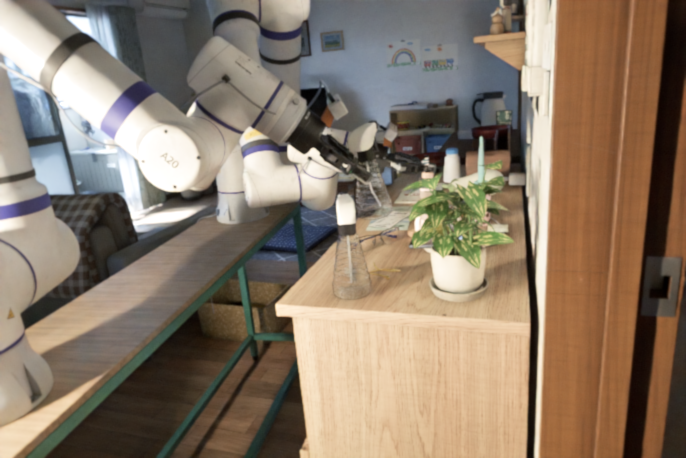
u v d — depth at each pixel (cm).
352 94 578.7
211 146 76.1
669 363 50.0
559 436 56.3
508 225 118.4
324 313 85.2
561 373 53.9
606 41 43.3
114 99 70.2
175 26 604.9
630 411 52.8
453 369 81.4
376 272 97.8
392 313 81.1
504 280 89.2
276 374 223.1
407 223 126.3
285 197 129.9
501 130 225.7
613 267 47.8
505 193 146.8
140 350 102.5
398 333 82.6
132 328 108.9
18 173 89.9
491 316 77.1
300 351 90.1
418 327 81.0
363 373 87.2
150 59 564.2
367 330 84.3
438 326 79.2
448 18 522.1
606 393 51.8
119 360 96.3
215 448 181.0
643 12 40.9
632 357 49.9
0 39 68.0
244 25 135.9
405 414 87.1
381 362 85.4
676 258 46.8
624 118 43.7
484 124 260.5
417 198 149.2
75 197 235.1
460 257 80.3
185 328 273.2
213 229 178.1
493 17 190.3
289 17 145.3
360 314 83.0
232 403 205.6
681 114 43.2
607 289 49.5
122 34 502.5
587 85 44.8
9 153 88.3
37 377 85.3
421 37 536.1
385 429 89.5
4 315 80.8
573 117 45.9
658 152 44.7
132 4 526.9
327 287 92.9
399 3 532.6
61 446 189.3
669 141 44.1
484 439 83.6
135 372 234.7
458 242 80.2
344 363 87.9
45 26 68.2
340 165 88.6
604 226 48.0
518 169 176.8
